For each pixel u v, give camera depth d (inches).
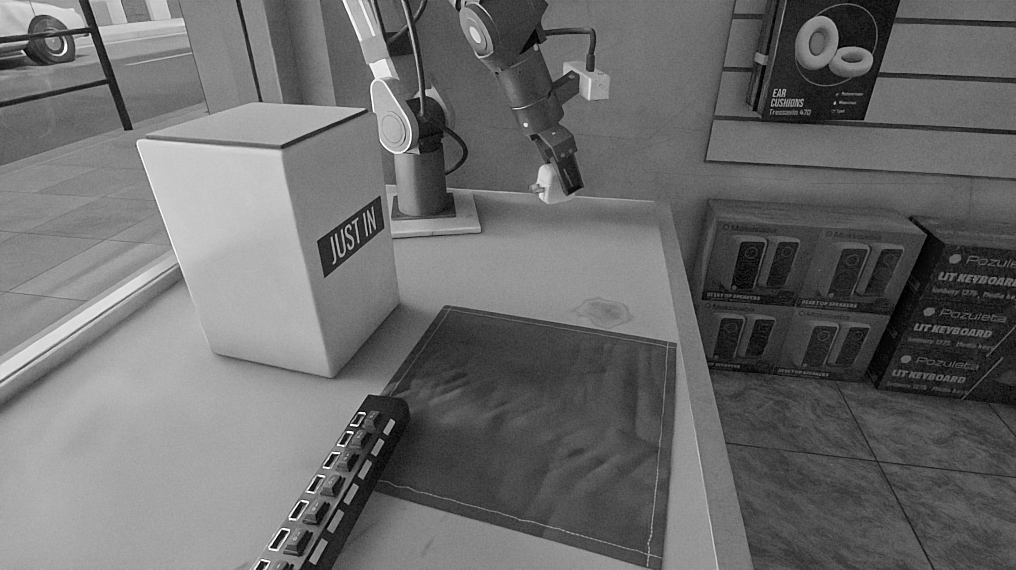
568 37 44.57
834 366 49.29
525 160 50.81
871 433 44.25
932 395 48.04
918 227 44.81
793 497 38.83
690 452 14.82
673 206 50.49
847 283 44.85
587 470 14.26
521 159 50.83
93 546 12.31
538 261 24.88
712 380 50.33
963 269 41.68
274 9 31.00
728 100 44.18
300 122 15.78
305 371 17.62
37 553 12.13
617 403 16.51
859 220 44.12
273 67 31.75
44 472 14.19
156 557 12.10
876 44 35.80
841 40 35.96
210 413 16.20
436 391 17.03
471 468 14.34
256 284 16.18
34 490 13.67
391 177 45.32
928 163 43.77
